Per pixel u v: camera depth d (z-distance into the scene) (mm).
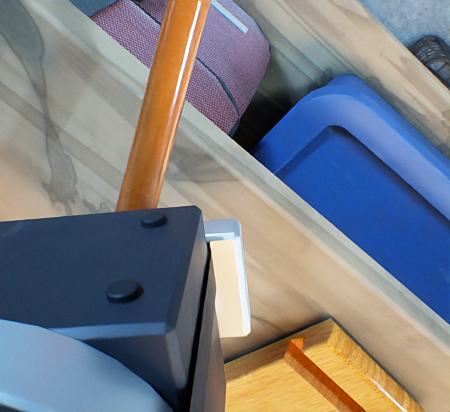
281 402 276
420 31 975
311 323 259
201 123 223
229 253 136
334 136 486
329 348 241
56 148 237
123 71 209
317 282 242
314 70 649
